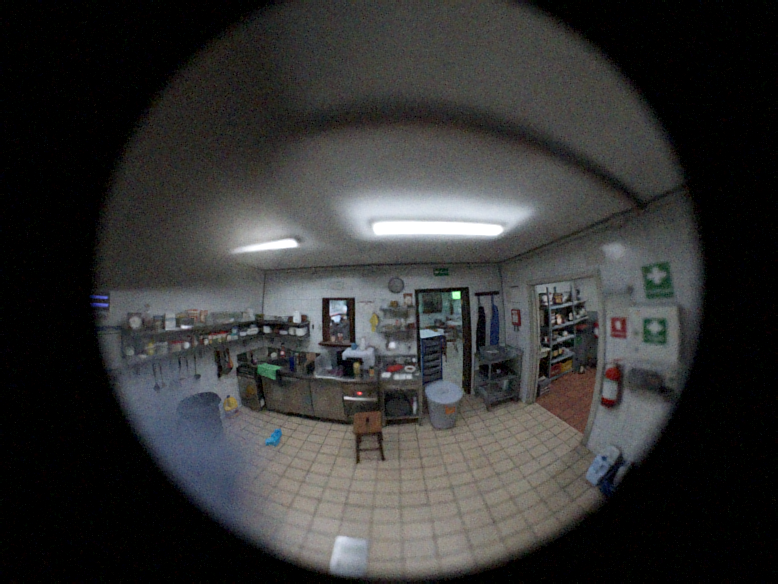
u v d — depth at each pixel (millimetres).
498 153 463
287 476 644
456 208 914
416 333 2285
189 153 53
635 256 489
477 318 2347
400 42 145
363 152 496
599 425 497
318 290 2387
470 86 239
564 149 342
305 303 2344
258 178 147
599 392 626
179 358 747
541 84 168
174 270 61
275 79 105
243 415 1204
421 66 202
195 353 958
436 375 2570
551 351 1821
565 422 910
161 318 617
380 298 2384
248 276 149
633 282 512
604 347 703
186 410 54
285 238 1175
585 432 586
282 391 1553
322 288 2394
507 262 2249
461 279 2458
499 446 979
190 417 55
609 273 725
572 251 1113
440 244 1607
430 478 782
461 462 906
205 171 74
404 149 492
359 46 148
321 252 1711
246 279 145
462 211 946
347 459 992
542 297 2225
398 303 2191
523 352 1751
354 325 2284
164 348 552
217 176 89
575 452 521
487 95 254
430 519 410
